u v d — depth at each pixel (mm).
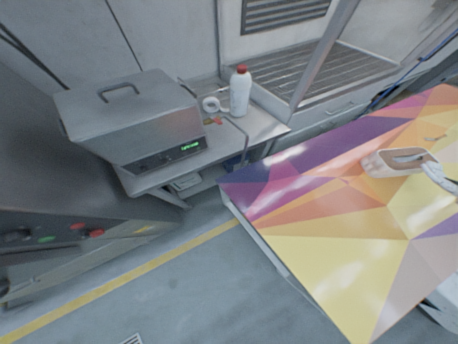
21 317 991
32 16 485
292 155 729
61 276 807
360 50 944
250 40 838
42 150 382
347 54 925
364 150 739
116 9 549
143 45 670
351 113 1093
